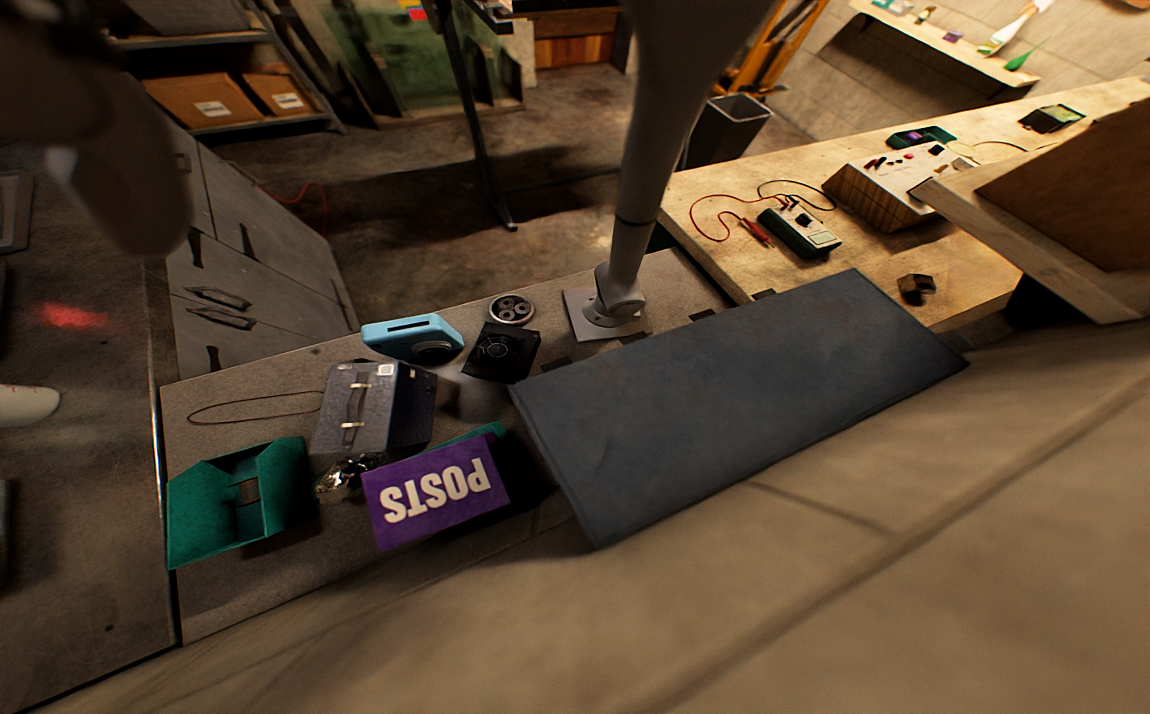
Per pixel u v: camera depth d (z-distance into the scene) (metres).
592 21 2.282
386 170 1.864
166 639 0.340
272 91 1.680
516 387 0.249
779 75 2.324
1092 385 0.185
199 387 0.458
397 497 0.308
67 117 0.101
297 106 1.785
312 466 0.424
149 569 0.364
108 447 0.416
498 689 0.126
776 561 0.139
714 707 0.091
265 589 0.364
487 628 0.169
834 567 0.124
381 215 1.706
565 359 0.336
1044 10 1.312
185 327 0.584
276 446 0.390
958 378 0.276
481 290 1.541
